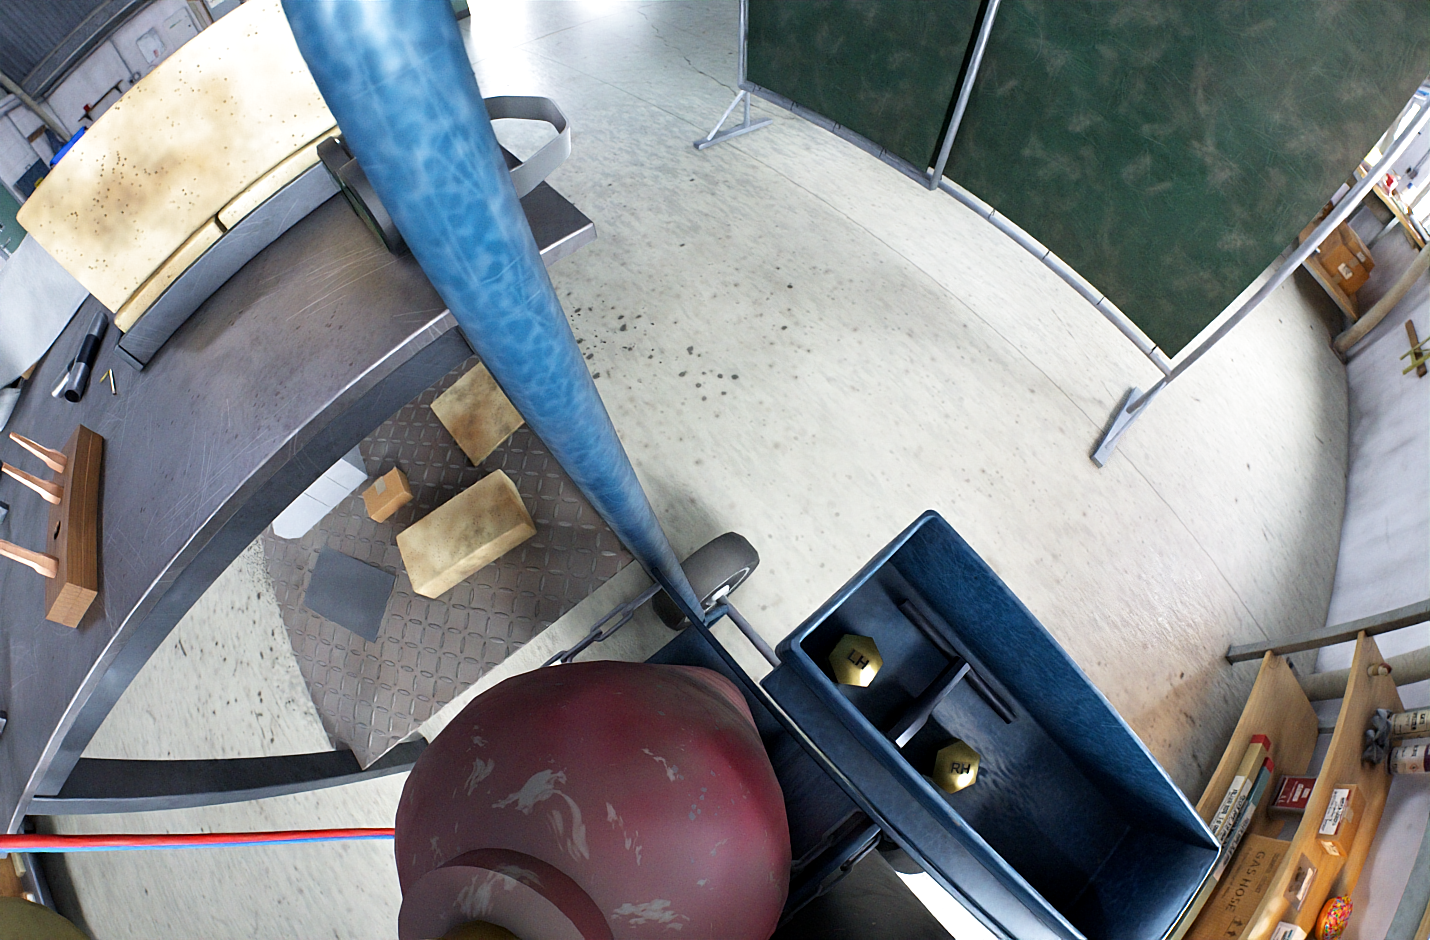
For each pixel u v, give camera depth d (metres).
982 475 1.104
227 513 0.152
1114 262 0.962
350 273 0.202
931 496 1.079
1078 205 0.949
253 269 0.212
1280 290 1.626
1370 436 1.071
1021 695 0.259
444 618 0.706
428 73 0.050
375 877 0.666
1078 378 1.241
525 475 0.815
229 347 0.184
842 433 1.140
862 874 0.324
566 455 0.168
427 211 0.070
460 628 0.701
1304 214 0.484
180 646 0.811
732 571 0.797
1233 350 1.364
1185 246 0.773
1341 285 1.429
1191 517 1.065
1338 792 0.344
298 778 0.440
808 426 1.145
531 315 0.107
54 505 0.112
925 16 0.849
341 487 0.760
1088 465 1.123
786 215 1.467
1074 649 0.930
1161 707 0.857
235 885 0.555
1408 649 0.499
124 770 0.183
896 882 0.323
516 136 1.731
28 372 0.188
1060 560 1.018
